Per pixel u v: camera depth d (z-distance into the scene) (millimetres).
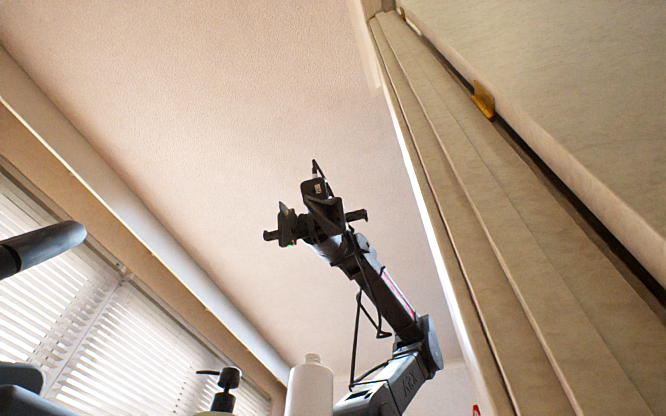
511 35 520
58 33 1653
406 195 2255
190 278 2648
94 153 2068
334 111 1879
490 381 213
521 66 427
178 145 2050
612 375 179
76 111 1921
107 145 2063
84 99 1873
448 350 3626
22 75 1757
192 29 1625
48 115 1842
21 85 1740
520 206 304
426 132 462
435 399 3570
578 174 270
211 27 1617
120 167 2168
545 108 338
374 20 1175
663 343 191
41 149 1979
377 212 2361
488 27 586
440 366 604
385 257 2669
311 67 1727
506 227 278
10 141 1827
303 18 1581
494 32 556
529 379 200
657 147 250
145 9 1574
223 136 2001
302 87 1796
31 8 1584
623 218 227
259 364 3746
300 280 2893
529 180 325
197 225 2492
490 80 427
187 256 2676
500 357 214
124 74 1776
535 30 503
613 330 204
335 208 480
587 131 290
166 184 2249
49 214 1965
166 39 1658
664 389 176
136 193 2307
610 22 438
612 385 176
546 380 196
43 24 1628
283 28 1611
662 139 254
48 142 1805
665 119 269
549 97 351
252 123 1941
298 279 2884
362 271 586
